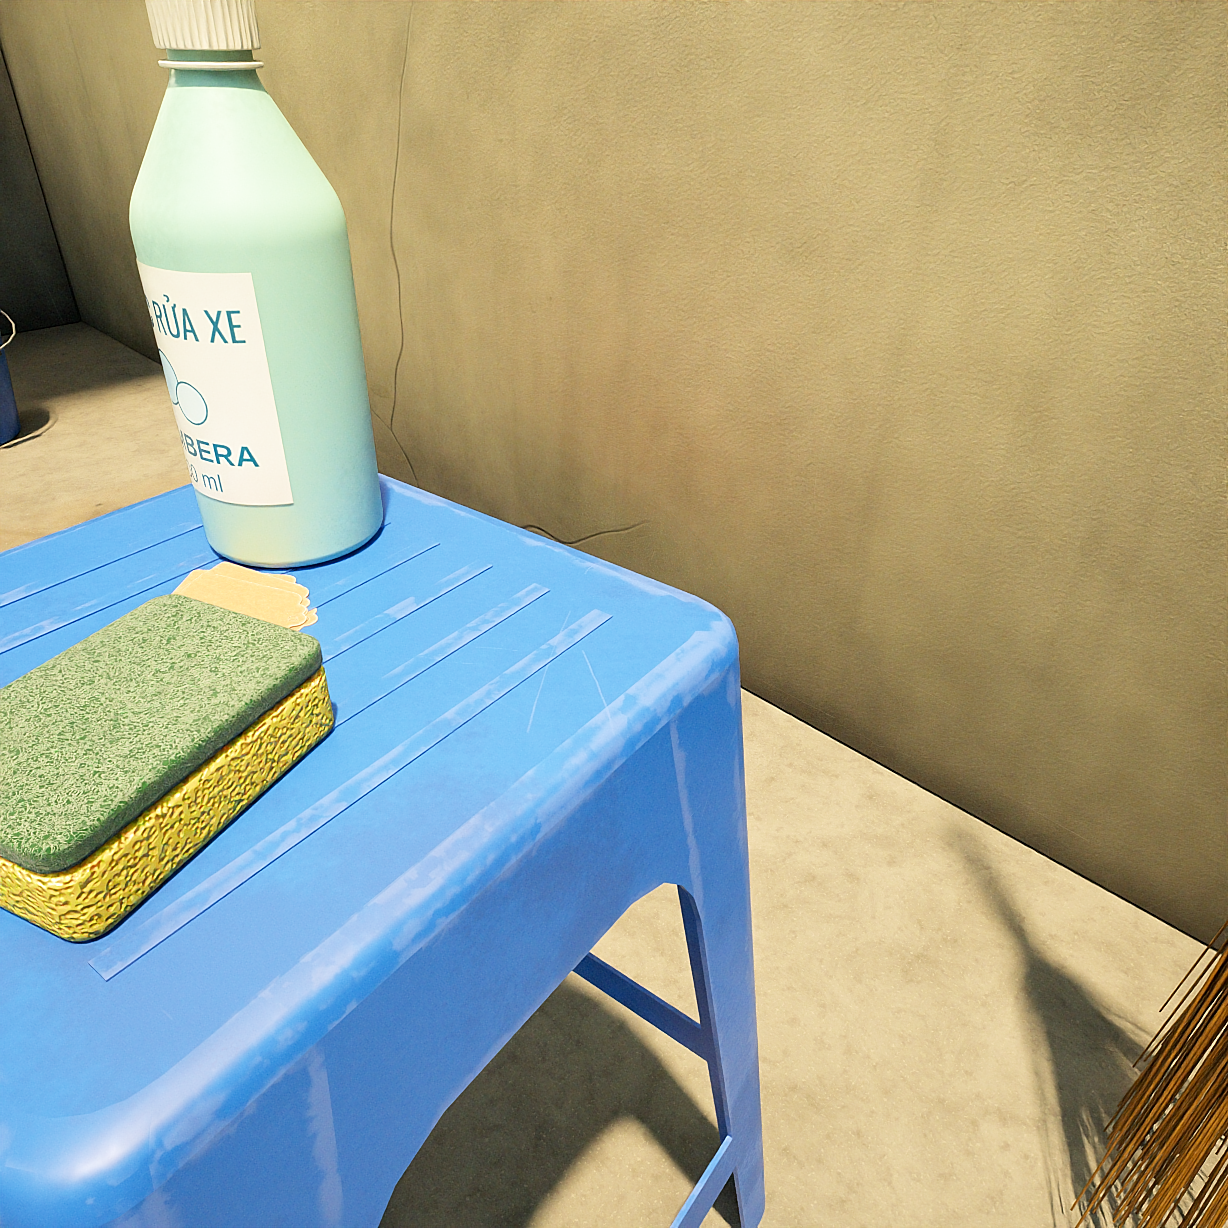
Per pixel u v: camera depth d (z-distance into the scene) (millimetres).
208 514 359
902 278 743
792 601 958
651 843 325
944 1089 669
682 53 806
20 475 1498
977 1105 659
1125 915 804
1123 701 747
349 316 338
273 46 1233
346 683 305
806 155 761
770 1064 682
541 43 912
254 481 341
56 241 2119
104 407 1758
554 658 319
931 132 685
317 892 233
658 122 851
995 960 762
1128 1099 613
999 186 666
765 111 772
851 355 802
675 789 329
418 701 298
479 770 272
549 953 287
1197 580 673
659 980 739
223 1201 201
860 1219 595
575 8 868
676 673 316
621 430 1041
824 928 785
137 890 225
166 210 295
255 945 219
